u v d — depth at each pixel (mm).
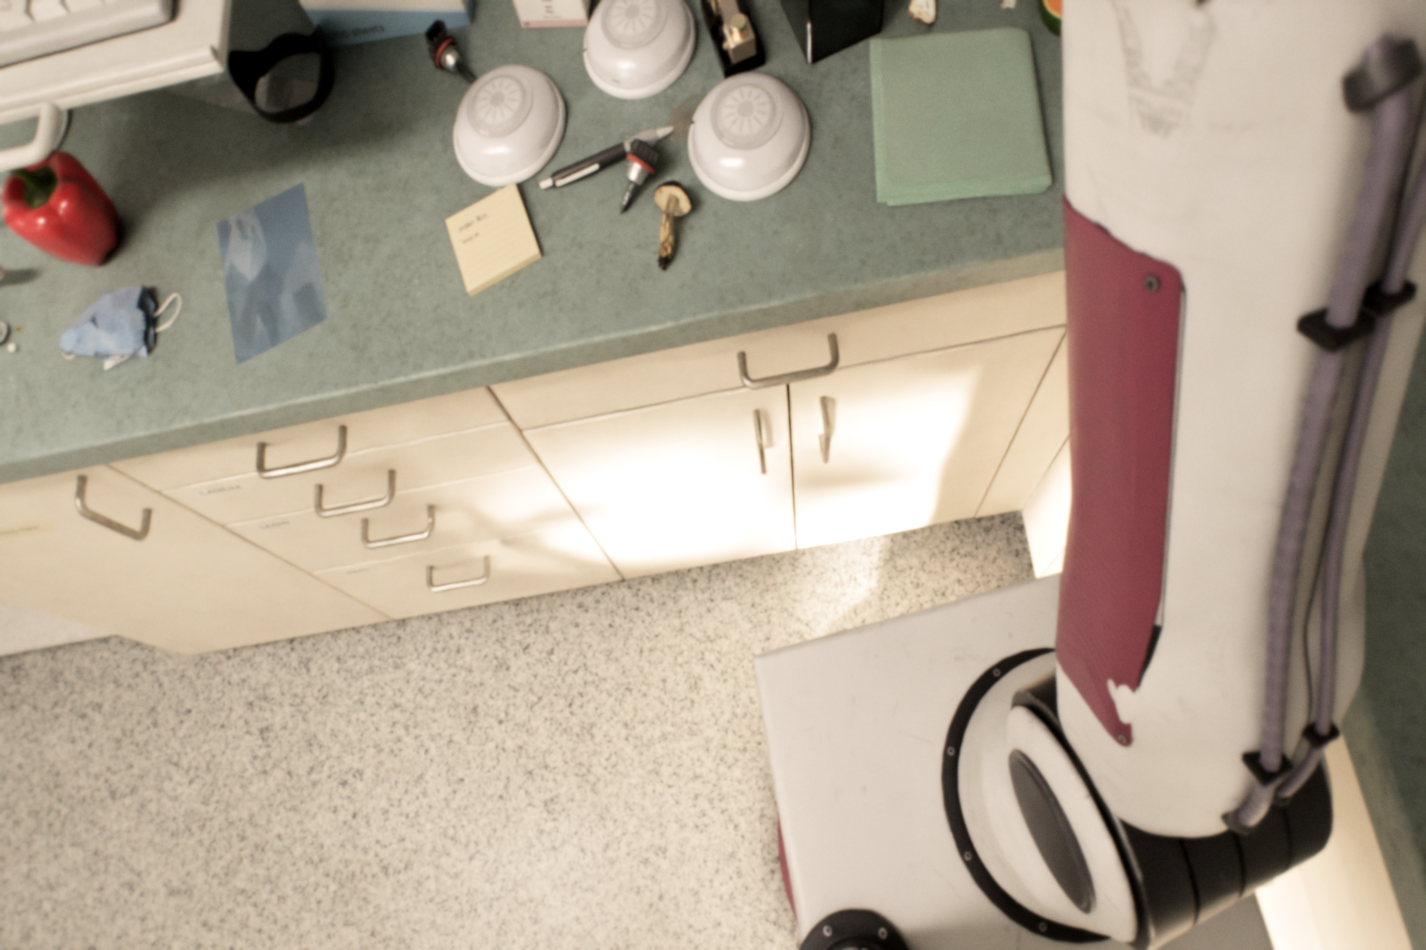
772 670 642
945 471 1236
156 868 1571
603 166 819
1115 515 277
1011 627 626
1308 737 294
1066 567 325
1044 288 835
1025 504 1539
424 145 864
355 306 819
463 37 898
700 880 1435
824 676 635
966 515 1427
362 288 824
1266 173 189
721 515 1276
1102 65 204
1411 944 586
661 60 825
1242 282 206
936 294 775
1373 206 180
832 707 628
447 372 786
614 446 1023
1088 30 204
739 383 926
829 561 1560
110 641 1719
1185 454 243
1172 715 302
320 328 817
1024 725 425
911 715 619
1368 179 178
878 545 1556
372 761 1572
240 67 886
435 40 851
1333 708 294
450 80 884
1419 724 592
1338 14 167
